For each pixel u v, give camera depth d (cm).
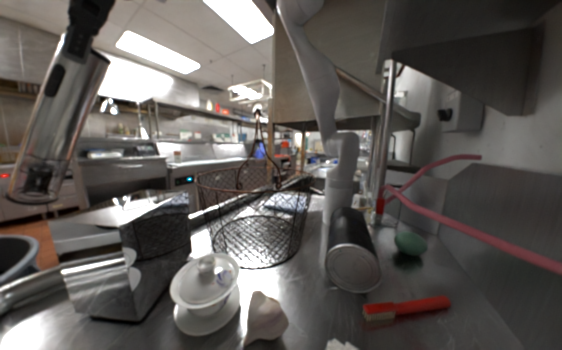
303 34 41.1
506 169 24.3
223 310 23.7
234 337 20.6
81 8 14.4
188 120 467.3
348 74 63.2
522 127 25.4
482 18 23.8
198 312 20.4
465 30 27.1
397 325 21.7
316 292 27.8
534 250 18.1
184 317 22.0
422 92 79.8
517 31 23.8
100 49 221.5
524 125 25.0
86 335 19.1
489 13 22.6
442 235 42.3
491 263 24.9
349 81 64.1
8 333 17.7
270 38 210.2
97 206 24.5
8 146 200.3
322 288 28.6
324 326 22.0
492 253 25.0
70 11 17.3
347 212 40.8
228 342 19.9
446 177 51.0
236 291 26.5
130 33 193.4
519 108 25.2
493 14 22.7
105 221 19.7
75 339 18.5
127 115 338.8
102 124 304.0
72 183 227.5
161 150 172.5
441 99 58.5
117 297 20.6
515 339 17.8
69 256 19.7
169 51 237.9
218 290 21.1
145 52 237.8
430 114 68.2
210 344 19.6
